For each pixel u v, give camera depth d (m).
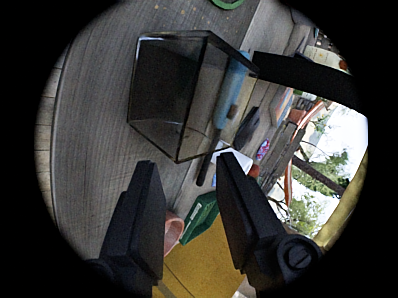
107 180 0.148
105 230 0.176
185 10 0.123
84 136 0.113
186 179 0.270
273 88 0.392
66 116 0.097
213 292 1.060
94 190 0.141
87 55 0.089
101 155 0.132
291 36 0.329
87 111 0.107
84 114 0.106
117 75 0.111
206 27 0.149
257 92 0.324
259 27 0.217
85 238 0.156
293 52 0.390
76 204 0.131
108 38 0.093
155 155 0.184
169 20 0.118
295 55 0.374
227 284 1.170
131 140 0.149
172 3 0.111
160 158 0.194
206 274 1.211
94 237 0.166
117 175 0.155
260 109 0.388
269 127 0.554
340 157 23.126
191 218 0.346
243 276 1.297
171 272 1.119
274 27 0.250
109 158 0.140
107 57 0.099
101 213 0.160
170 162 0.213
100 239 0.176
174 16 0.119
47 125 0.586
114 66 0.106
